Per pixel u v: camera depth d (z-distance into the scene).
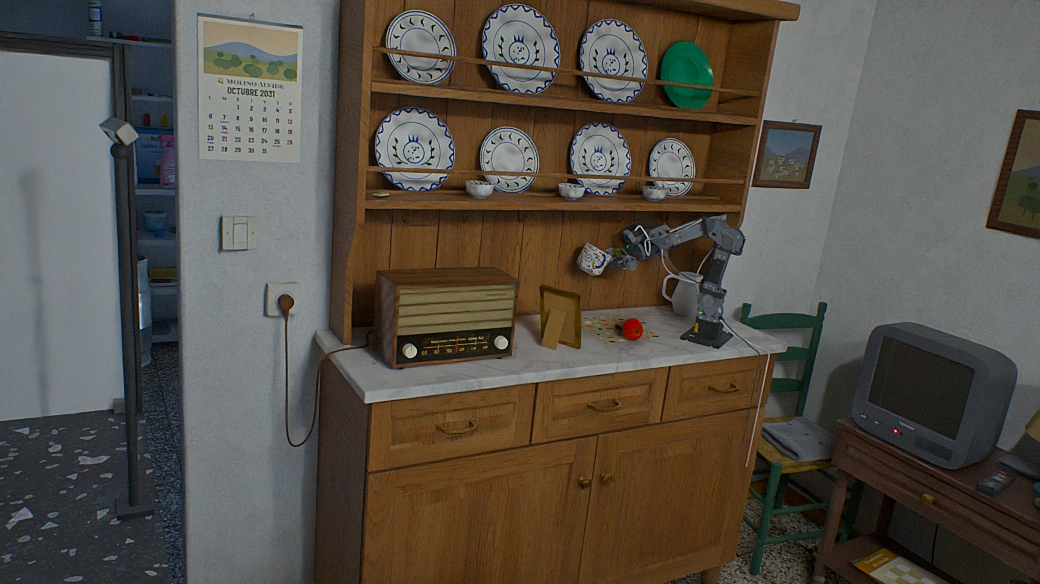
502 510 2.104
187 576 2.181
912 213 2.785
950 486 2.261
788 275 3.076
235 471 2.154
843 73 2.895
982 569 2.626
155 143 4.179
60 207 1.585
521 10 2.152
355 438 1.923
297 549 2.326
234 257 1.983
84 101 1.552
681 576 2.584
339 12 1.934
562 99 2.182
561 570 2.287
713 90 2.354
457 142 2.182
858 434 2.516
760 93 2.450
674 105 2.526
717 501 2.563
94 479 1.467
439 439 1.937
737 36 2.523
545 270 2.462
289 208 2.016
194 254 1.932
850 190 3.007
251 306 2.041
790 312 3.150
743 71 2.508
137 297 1.681
